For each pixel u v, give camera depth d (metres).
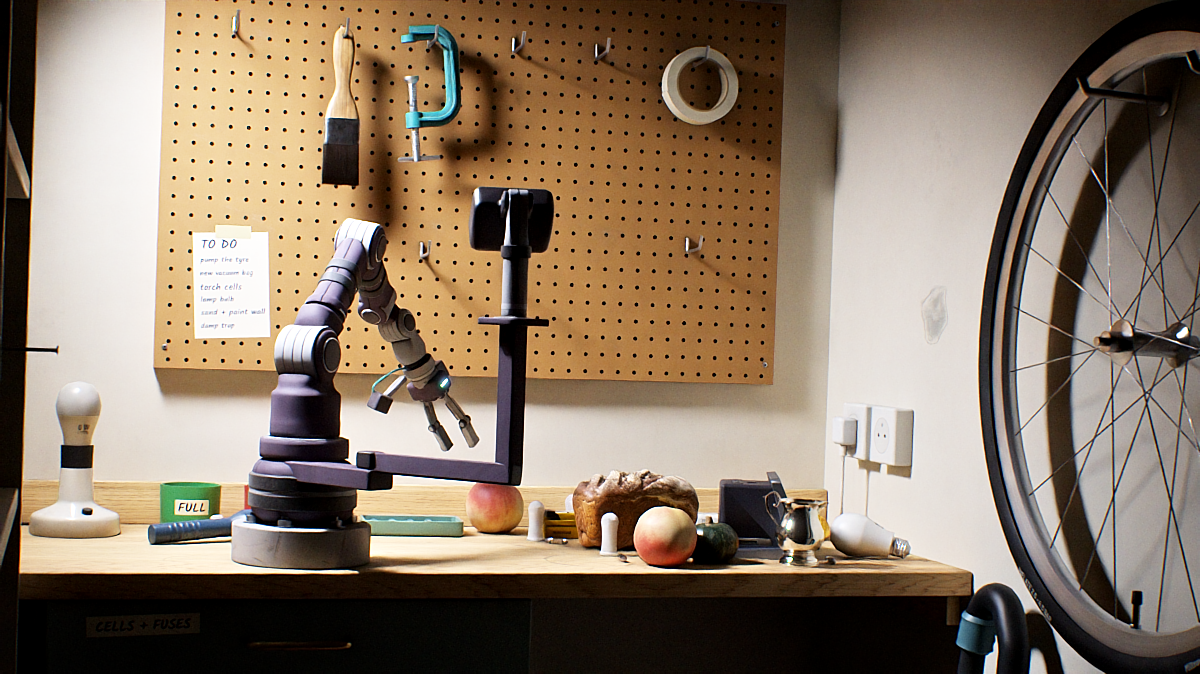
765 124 2.836
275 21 2.642
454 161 2.711
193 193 2.615
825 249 2.890
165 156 2.604
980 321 2.227
